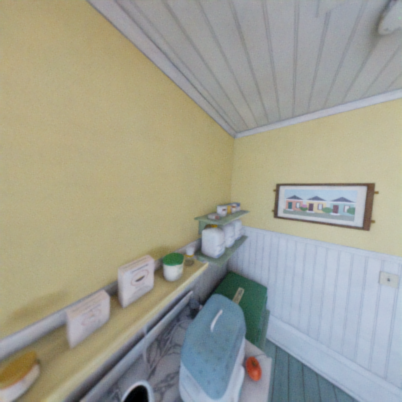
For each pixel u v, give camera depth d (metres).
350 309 0.871
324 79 0.666
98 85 0.416
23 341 0.321
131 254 0.543
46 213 0.345
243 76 0.659
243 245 1.333
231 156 1.349
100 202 0.442
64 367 0.293
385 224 0.775
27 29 0.302
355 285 0.855
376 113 0.788
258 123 1.116
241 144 1.327
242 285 1.146
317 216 0.959
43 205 0.340
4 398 0.237
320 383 0.902
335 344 0.919
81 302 0.374
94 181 0.424
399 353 0.752
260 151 1.212
